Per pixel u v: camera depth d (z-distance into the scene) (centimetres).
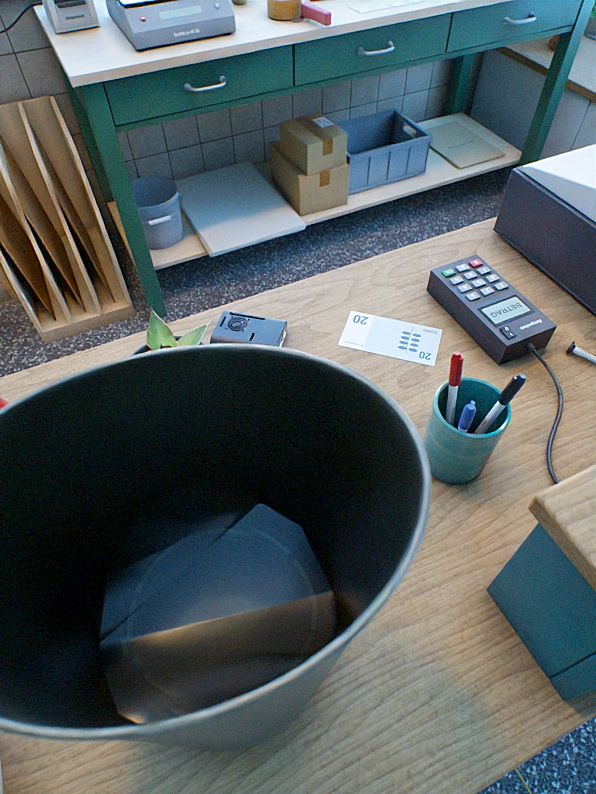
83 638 39.6
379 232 245.4
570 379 69.1
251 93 165.0
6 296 219.1
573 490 38.2
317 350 73.1
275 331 71.8
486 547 55.3
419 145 226.9
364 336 74.5
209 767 44.1
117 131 156.4
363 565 36.6
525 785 117.8
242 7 170.4
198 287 223.8
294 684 24.5
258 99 167.6
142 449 38.2
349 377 31.3
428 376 69.8
